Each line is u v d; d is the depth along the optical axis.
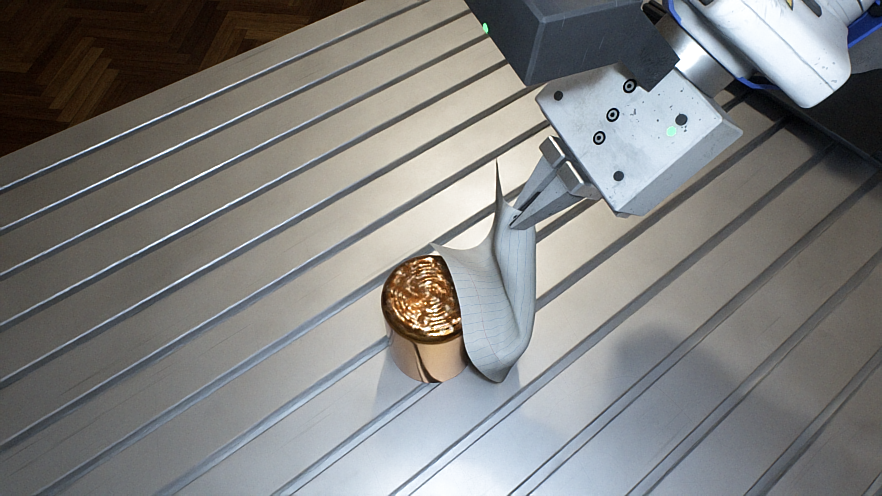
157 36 2.075
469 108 0.676
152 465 0.450
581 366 0.497
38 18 2.132
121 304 0.529
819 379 0.491
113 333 0.513
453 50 0.739
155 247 0.571
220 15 2.146
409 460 0.453
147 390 0.484
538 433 0.465
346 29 0.760
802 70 0.224
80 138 0.647
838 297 0.550
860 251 0.565
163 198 0.607
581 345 0.521
